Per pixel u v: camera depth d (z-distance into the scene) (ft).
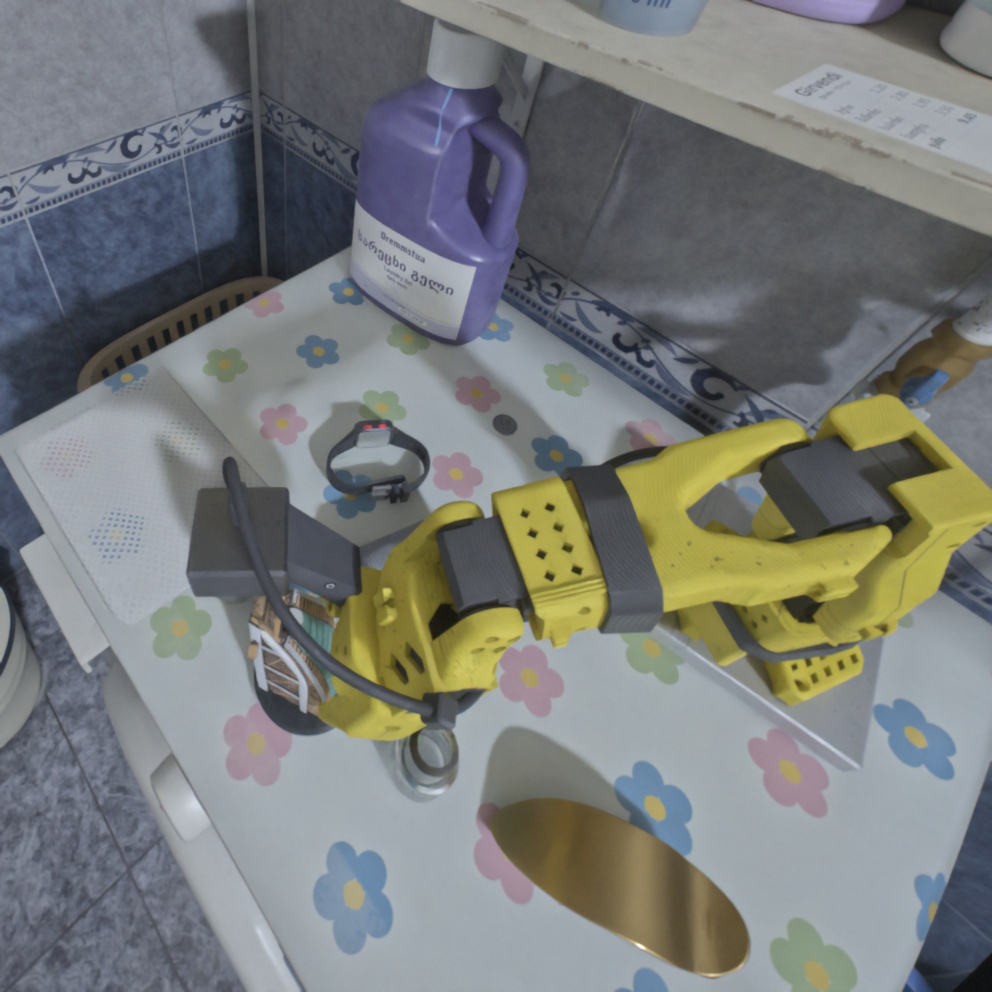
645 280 1.983
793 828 1.161
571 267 2.188
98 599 1.408
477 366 1.927
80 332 3.338
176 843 1.580
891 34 1.145
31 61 2.386
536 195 2.157
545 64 1.904
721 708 1.292
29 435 1.706
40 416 1.752
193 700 1.273
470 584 0.750
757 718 1.282
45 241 2.878
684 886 1.020
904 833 1.162
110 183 2.933
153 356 1.919
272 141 3.292
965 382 1.475
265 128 3.287
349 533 1.536
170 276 3.547
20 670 3.319
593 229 2.044
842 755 1.188
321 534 0.935
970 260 1.366
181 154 3.111
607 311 2.153
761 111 0.937
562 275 2.231
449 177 1.645
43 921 3.027
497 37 1.218
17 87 2.406
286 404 1.806
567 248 2.160
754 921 1.073
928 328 1.479
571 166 1.999
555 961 1.031
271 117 3.196
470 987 1.008
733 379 1.911
